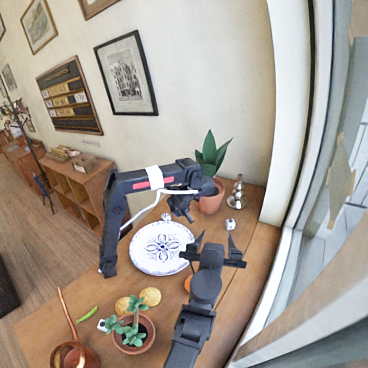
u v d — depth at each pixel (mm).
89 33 1180
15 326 562
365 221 66
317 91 286
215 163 713
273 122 616
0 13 2025
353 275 61
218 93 769
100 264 675
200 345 220
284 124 425
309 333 94
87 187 1624
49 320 569
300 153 412
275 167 502
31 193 3647
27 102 2803
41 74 1951
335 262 88
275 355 142
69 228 2455
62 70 1628
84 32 1207
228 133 823
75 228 2423
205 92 820
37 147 3115
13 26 1938
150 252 719
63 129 2234
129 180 506
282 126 433
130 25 924
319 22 216
